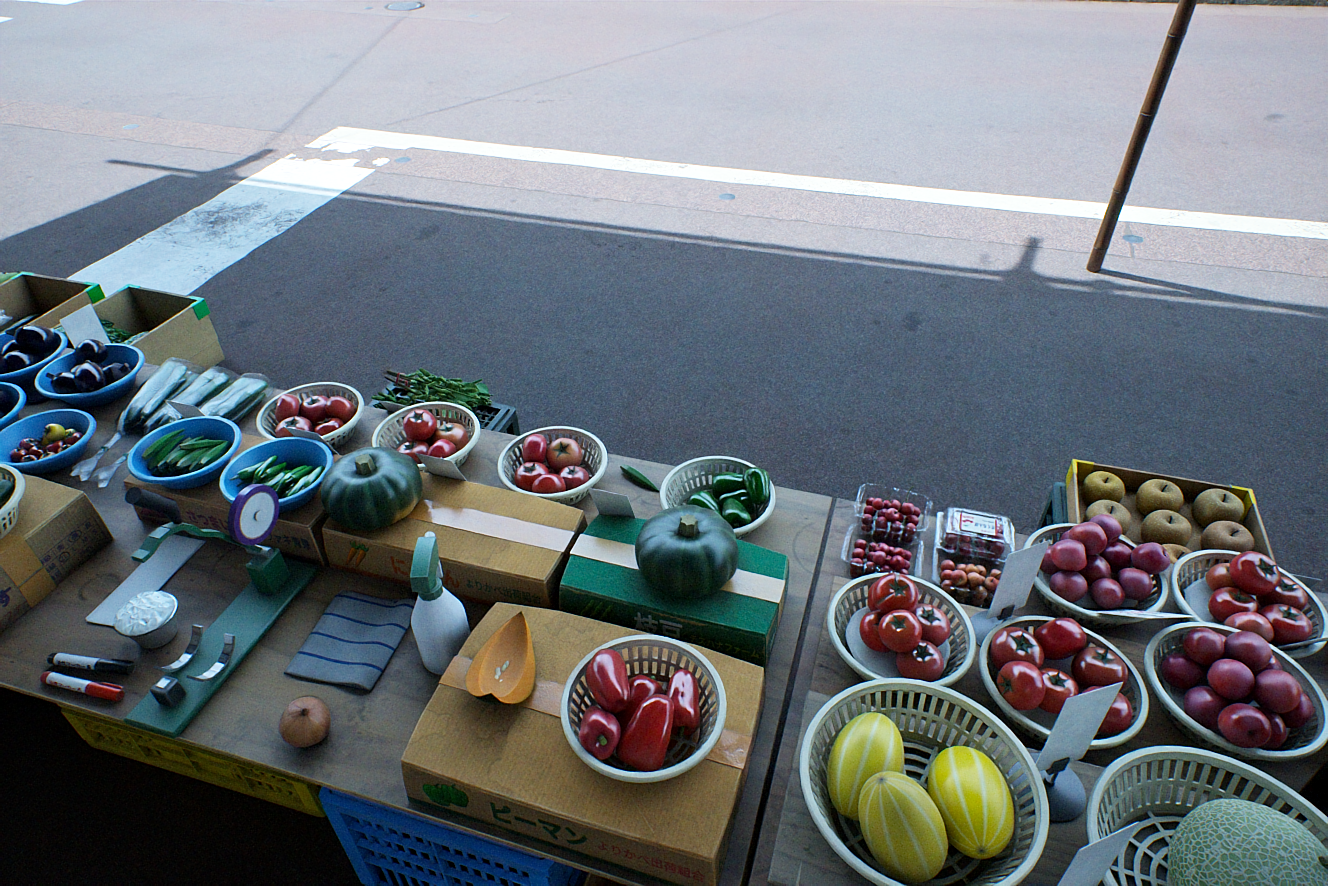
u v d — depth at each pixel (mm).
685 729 1094
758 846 1101
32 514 1439
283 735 1198
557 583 1378
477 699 1163
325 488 1390
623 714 1083
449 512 1449
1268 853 837
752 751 1192
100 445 1772
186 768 1566
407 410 1753
